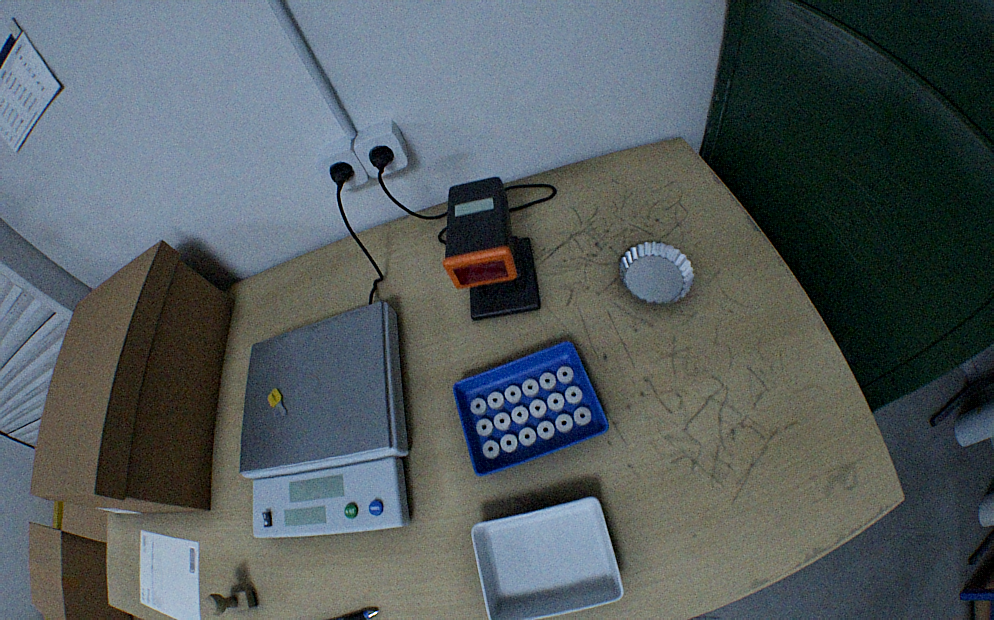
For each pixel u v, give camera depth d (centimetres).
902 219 26.2
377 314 49.0
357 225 68.0
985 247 15.7
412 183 62.8
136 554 41.4
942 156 18.4
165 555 40.8
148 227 52.9
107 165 39.9
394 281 58.3
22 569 84.9
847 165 32.3
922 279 25.1
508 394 43.3
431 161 59.7
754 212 55.5
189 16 29.2
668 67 50.9
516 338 48.3
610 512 35.1
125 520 45.5
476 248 35.1
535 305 48.6
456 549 36.4
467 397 45.2
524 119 56.3
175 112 38.9
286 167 53.3
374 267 56.0
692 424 37.6
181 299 52.1
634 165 59.9
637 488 35.7
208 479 46.3
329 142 51.9
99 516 58.3
